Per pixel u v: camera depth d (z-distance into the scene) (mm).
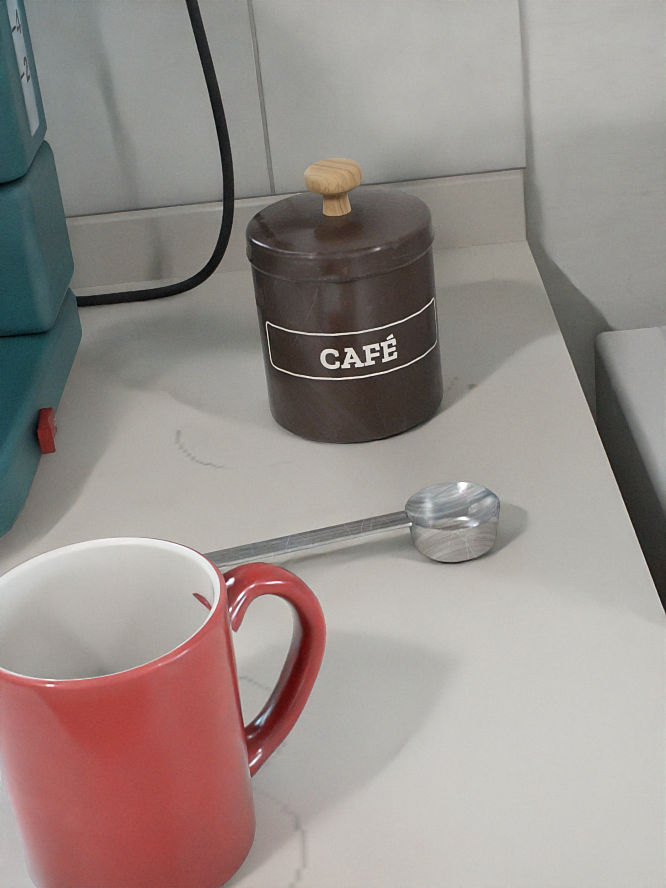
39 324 824
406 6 920
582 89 953
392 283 749
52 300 825
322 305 749
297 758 589
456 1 919
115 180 961
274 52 929
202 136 951
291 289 751
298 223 763
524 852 536
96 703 480
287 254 743
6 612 533
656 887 517
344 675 628
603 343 964
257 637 655
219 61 931
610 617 643
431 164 963
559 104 957
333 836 552
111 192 964
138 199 967
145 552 543
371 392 769
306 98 942
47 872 523
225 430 809
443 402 811
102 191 964
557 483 734
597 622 641
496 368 837
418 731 595
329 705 613
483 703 605
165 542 539
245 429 807
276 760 589
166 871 515
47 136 948
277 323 767
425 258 763
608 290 1012
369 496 740
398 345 764
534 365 836
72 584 547
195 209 963
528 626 643
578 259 1002
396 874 534
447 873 532
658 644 625
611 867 527
